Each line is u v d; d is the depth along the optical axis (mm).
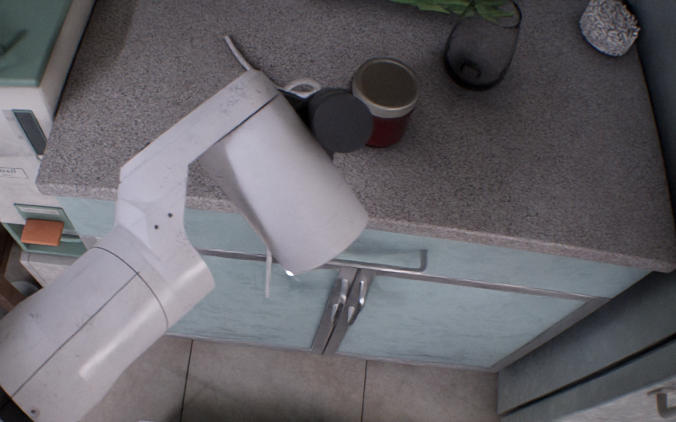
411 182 710
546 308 951
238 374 1443
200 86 748
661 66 766
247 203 382
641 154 738
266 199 374
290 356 1459
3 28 689
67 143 720
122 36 775
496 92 758
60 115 733
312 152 377
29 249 1199
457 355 1274
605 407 910
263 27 782
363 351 1322
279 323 1196
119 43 771
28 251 1203
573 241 692
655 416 964
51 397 317
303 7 796
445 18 798
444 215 698
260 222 386
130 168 350
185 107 738
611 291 834
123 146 719
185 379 1437
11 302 1347
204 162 381
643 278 814
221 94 354
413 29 788
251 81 360
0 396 309
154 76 753
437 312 1031
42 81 683
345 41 777
